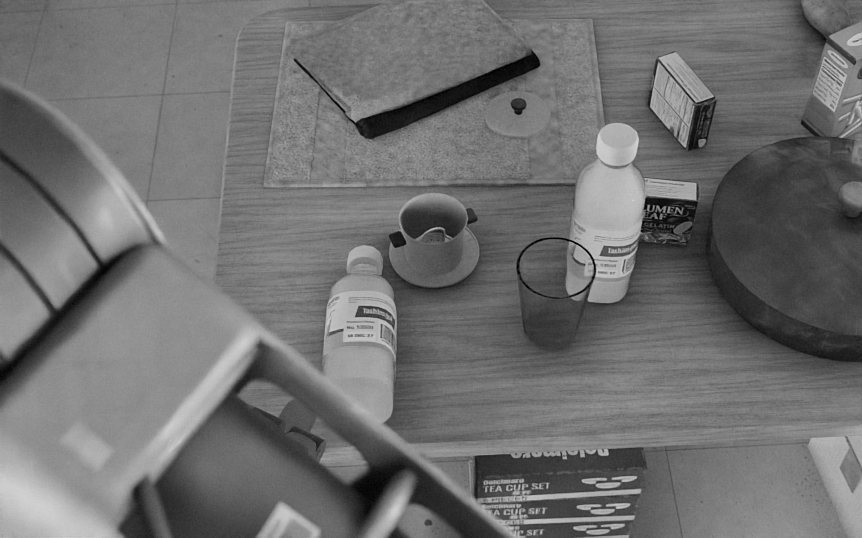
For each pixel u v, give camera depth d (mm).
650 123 1332
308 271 1208
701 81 1270
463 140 1316
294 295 1189
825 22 1383
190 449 342
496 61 1351
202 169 2327
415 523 1833
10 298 318
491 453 1091
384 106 1302
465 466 1894
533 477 1634
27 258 323
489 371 1125
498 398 1106
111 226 345
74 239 335
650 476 1875
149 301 342
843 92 1238
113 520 322
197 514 339
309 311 1176
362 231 1240
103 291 337
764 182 1180
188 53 2548
